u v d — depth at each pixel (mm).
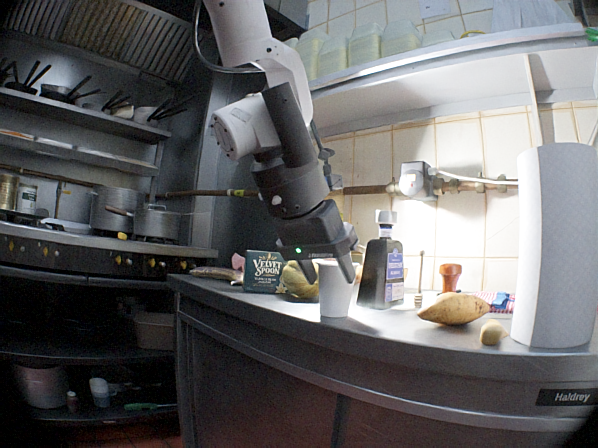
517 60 588
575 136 622
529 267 296
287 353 497
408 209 953
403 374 362
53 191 1431
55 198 1441
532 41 475
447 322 396
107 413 840
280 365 498
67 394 754
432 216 897
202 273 793
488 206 786
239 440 581
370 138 1084
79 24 1350
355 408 397
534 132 711
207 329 654
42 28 1169
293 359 487
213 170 1696
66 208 1498
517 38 486
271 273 678
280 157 381
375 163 1057
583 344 223
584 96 587
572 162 261
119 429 948
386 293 534
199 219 1616
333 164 1175
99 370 1134
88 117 1465
